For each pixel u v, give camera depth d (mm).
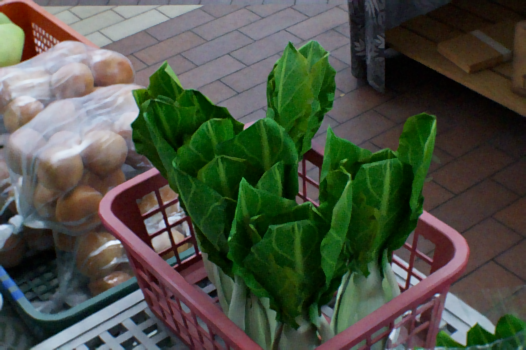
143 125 864
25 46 1744
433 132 790
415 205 807
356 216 813
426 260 897
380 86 3196
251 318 855
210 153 826
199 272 1036
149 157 900
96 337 984
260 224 785
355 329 783
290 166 800
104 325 994
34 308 1101
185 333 967
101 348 970
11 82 1299
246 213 775
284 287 772
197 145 816
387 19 3458
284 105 948
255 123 798
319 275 771
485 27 3192
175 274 854
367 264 849
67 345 976
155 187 978
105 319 998
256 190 772
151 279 1012
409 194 818
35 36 1712
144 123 863
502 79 2988
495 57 3044
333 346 771
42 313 1093
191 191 770
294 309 797
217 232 781
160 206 990
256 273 776
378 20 3062
